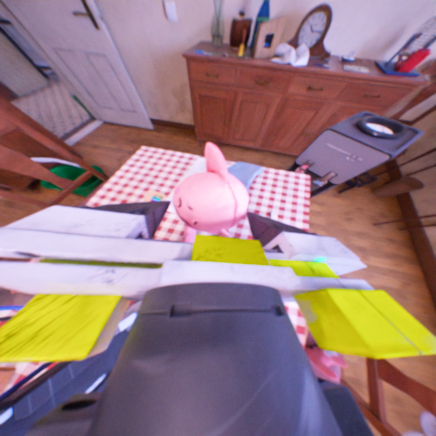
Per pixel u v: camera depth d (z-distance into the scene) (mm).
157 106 1717
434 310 995
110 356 166
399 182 1279
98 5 1024
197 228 127
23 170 592
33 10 1027
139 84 1509
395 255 1180
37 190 1389
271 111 1159
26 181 1250
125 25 1094
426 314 982
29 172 610
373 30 873
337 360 472
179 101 1594
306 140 1347
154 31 1091
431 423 741
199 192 100
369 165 481
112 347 173
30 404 111
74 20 1031
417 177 1383
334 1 809
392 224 1325
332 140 505
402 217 1366
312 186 768
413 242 1231
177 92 1502
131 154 1683
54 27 1095
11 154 547
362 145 458
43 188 1403
